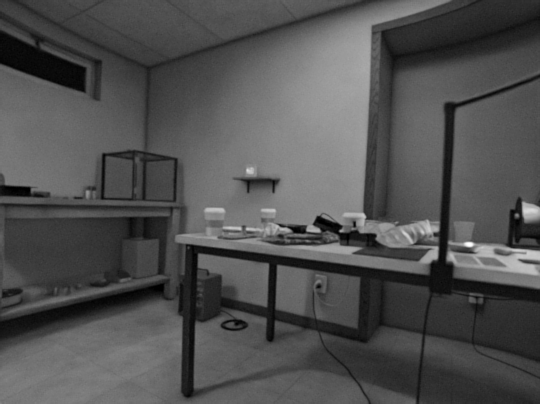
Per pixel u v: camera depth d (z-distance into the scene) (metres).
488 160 1.818
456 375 1.493
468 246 0.962
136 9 2.011
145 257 2.479
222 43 2.421
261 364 1.558
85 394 1.260
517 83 0.585
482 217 1.835
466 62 1.874
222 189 2.433
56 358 1.535
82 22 2.193
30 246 2.152
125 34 2.315
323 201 1.990
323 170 1.991
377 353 1.712
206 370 1.482
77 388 1.298
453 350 1.761
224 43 2.413
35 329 1.866
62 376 1.383
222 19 2.096
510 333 1.765
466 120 1.876
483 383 1.445
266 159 2.218
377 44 1.802
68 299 1.857
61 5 2.050
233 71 2.373
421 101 2.008
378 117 1.814
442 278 0.728
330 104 1.968
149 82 2.890
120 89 2.671
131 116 2.776
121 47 2.515
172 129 2.726
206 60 2.517
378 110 1.805
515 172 1.751
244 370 1.495
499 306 1.789
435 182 1.968
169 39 2.376
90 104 2.459
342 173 1.926
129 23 2.170
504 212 1.777
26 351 1.607
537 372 1.609
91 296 1.979
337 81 1.943
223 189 2.428
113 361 1.525
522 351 1.744
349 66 1.903
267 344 1.788
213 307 2.164
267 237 1.240
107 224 2.635
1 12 2.048
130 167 2.793
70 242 2.384
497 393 1.386
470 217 1.867
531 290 0.693
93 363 1.497
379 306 2.101
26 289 2.017
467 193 1.876
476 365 1.600
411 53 2.035
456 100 1.903
